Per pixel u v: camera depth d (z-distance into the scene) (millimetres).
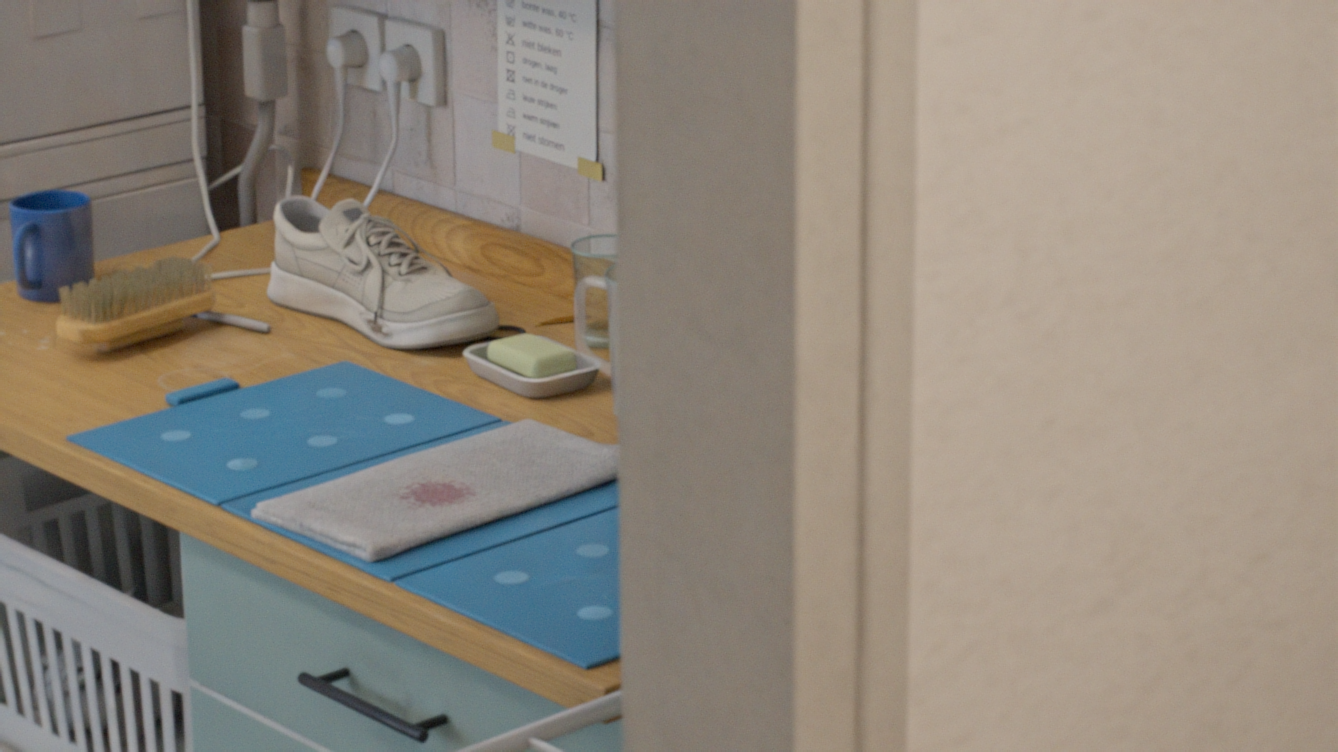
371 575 2712
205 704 2995
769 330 1457
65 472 3009
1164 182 1602
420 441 2997
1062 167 1550
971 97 1497
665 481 1531
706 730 1548
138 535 3628
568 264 3393
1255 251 1663
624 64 1490
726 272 1469
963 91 1492
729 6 1431
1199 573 1693
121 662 3143
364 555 2729
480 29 3438
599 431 3033
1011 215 1533
